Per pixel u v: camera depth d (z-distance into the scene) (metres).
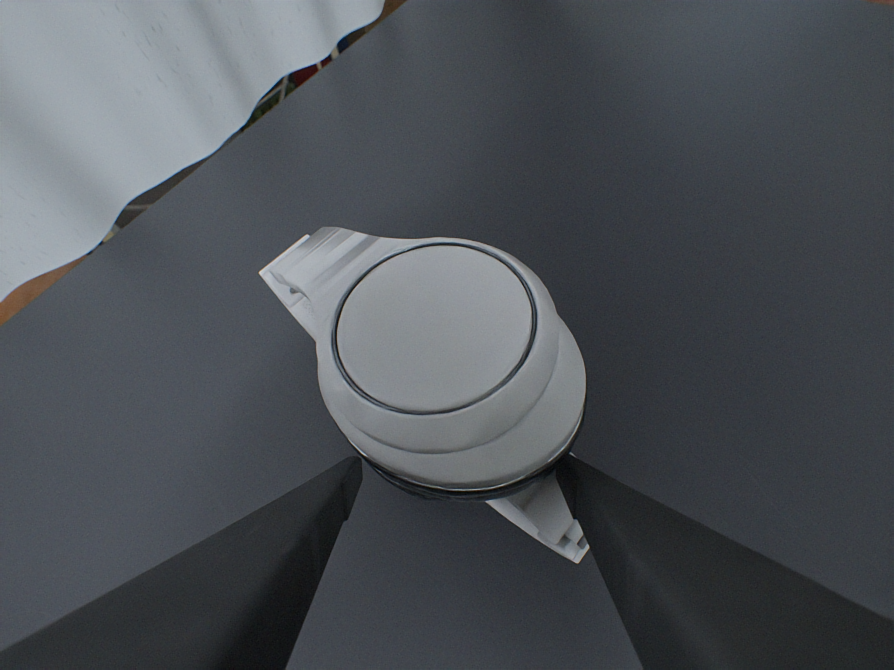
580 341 0.247
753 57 0.355
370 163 0.338
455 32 0.417
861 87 0.325
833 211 0.273
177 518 0.221
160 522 0.221
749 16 0.383
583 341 0.247
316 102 0.383
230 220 0.322
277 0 0.365
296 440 0.235
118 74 0.293
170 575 0.084
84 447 0.245
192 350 0.270
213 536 0.100
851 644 0.063
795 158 0.298
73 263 1.344
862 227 0.266
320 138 0.358
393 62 0.402
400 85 0.384
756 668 0.060
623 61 0.369
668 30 0.384
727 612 0.071
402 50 0.410
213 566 0.087
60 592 0.210
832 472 0.202
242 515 0.219
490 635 0.185
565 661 0.178
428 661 0.183
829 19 0.369
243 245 0.309
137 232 0.326
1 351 0.284
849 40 0.353
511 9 0.427
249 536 0.099
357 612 0.194
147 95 0.310
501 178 0.316
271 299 0.283
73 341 0.282
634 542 0.093
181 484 0.229
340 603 0.196
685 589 0.077
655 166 0.307
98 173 0.317
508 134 0.338
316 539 0.107
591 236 0.282
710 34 0.376
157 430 0.246
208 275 0.298
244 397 0.251
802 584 0.077
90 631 0.070
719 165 0.301
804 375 0.225
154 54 0.298
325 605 0.196
